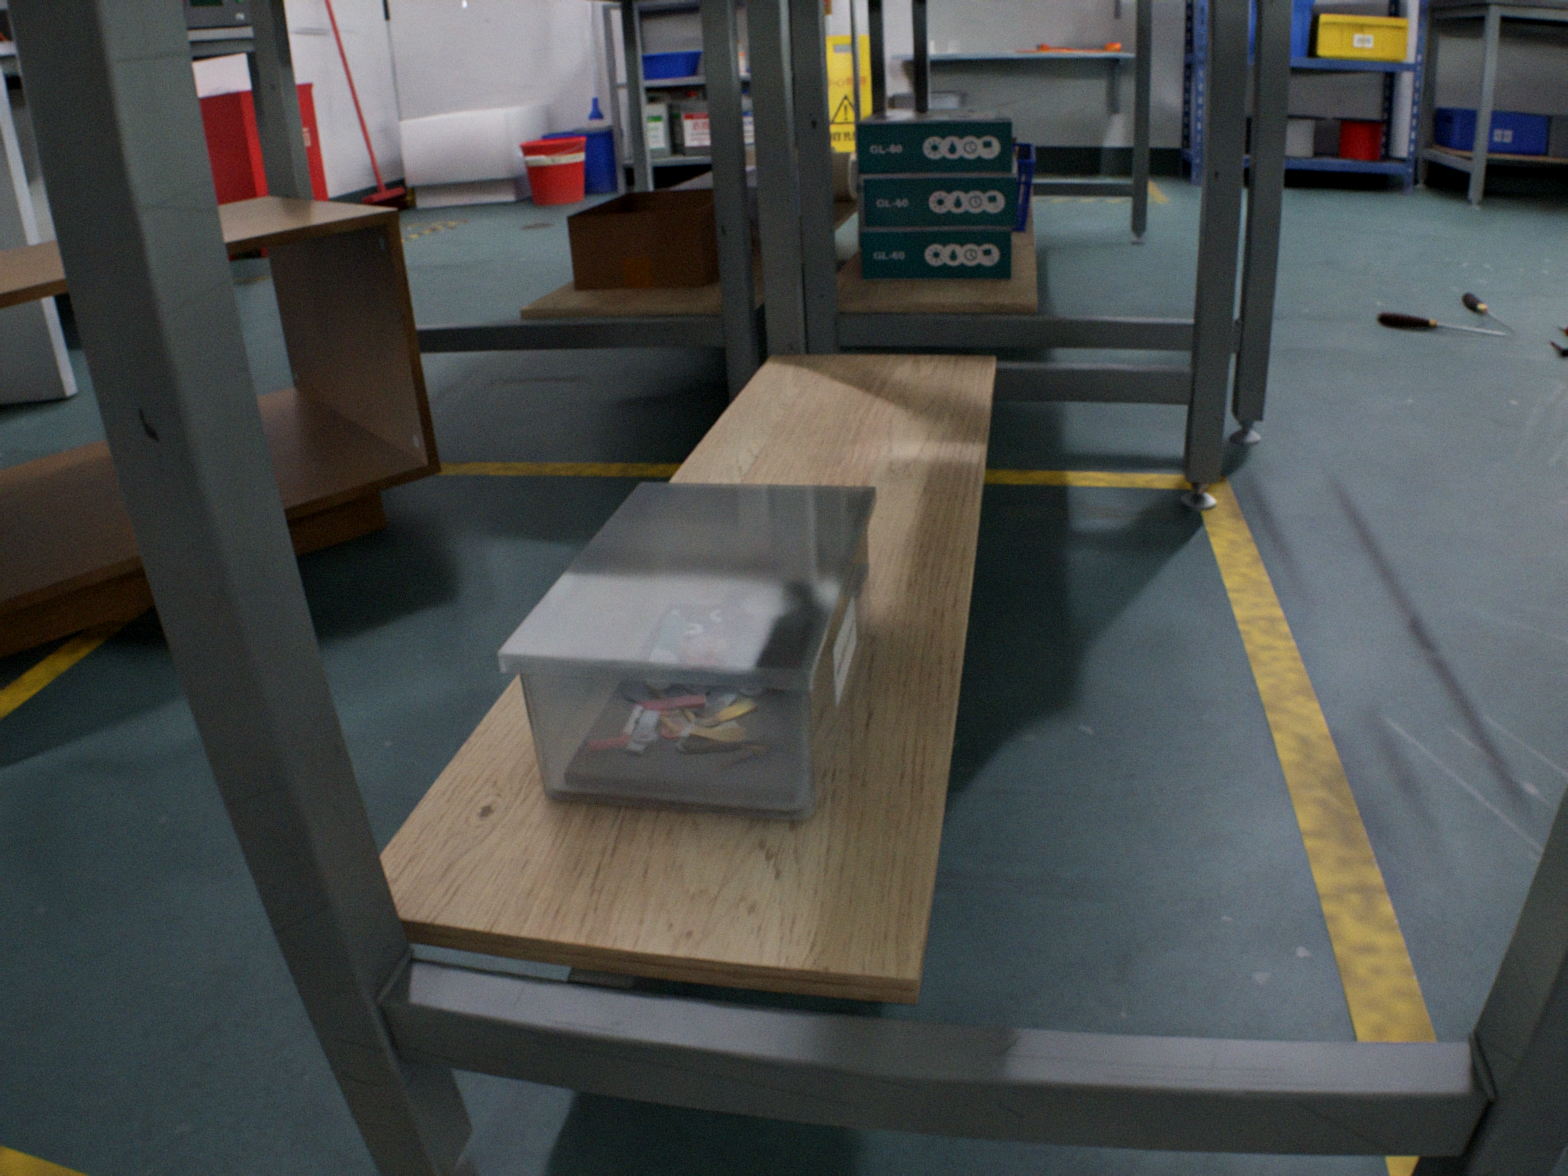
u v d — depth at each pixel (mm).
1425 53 4162
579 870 512
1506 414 1617
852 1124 437
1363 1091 387
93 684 1063
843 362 1285
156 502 356
